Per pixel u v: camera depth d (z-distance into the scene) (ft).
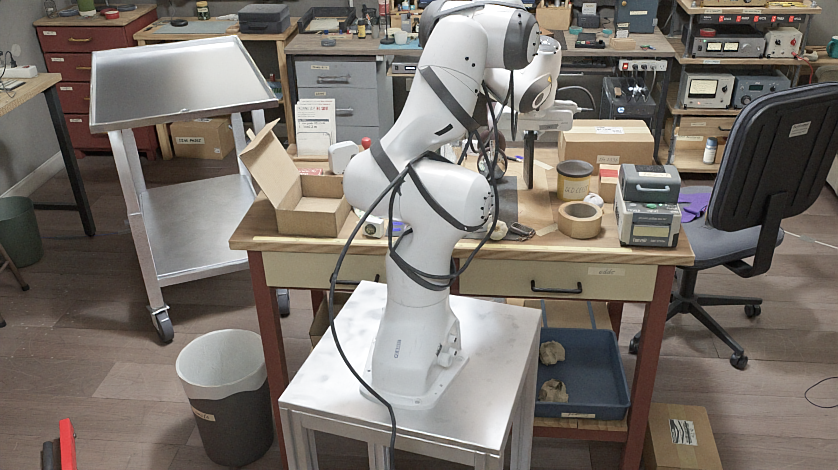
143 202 10.600
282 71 13.049
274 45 14.165
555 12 12.440
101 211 12.403
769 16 11.221
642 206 5.511
